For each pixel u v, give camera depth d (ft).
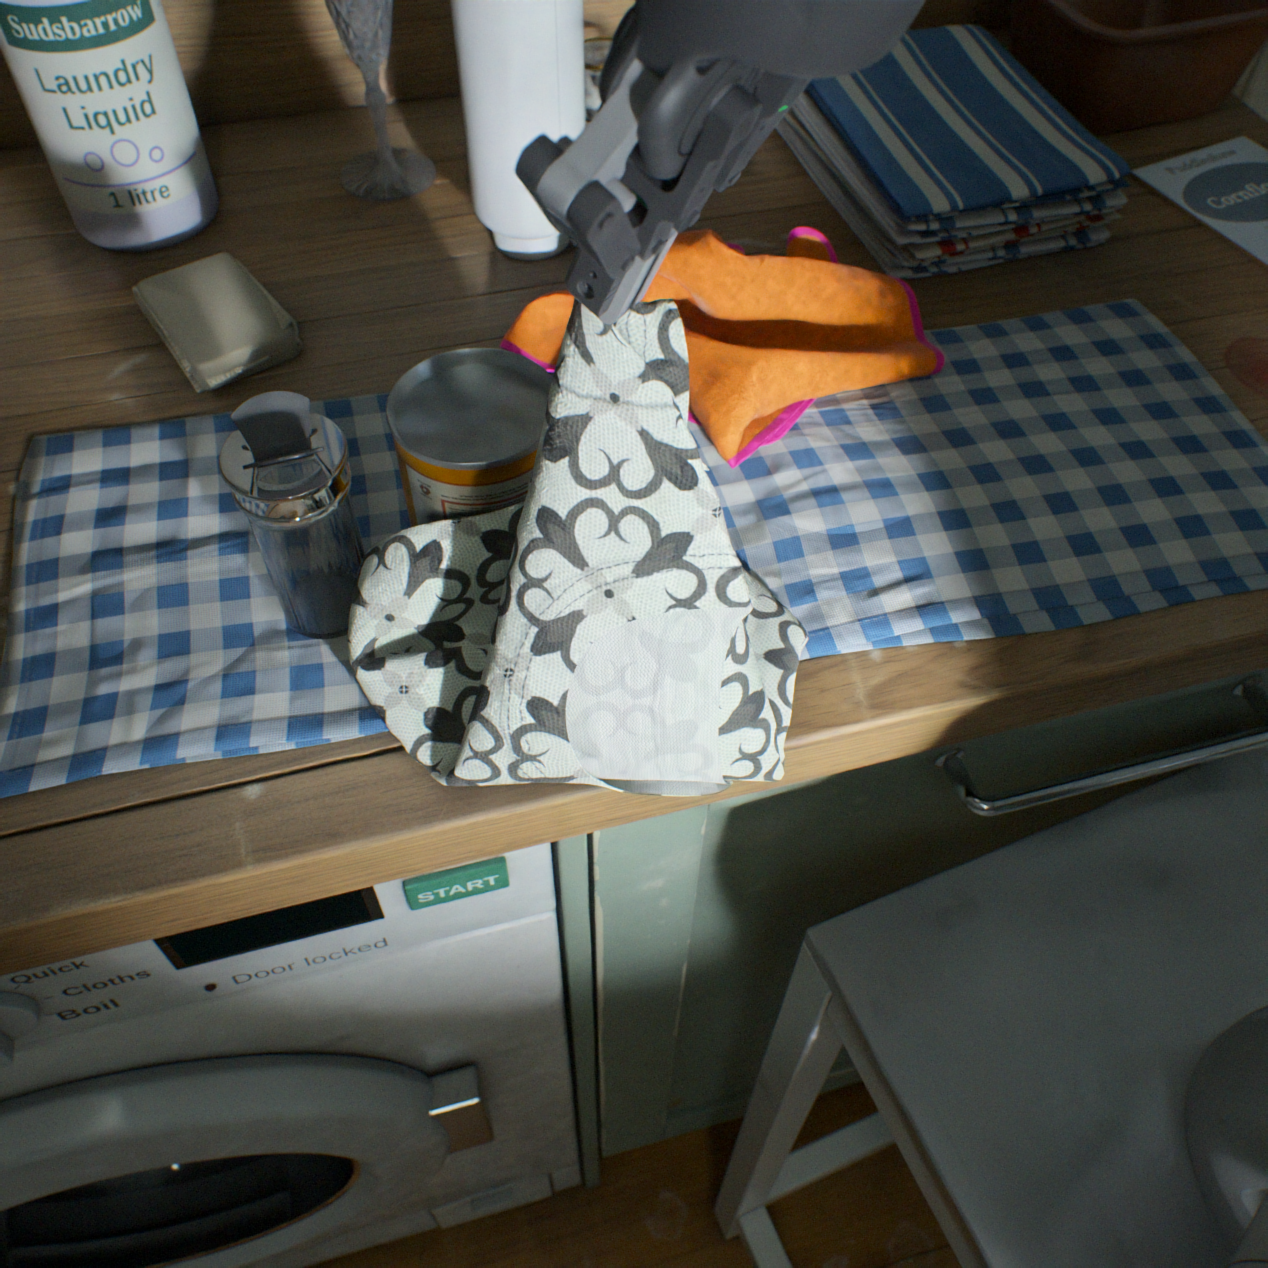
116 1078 2.103
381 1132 2.428
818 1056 2.320
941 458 2.021
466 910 2.003
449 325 2.254
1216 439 2.058
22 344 2.198
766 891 2.383
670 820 1.952
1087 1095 1.832
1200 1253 1.692
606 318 1.219
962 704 1.706
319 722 1.649
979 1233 1.705
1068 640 1.778
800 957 2.085
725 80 0.896
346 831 1.553
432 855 1.612
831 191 2.554
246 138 2.690
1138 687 1.823
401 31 2.674
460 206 2.521
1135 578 1.844
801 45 0.800
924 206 2.230
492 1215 3.890
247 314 2.161
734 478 1.982
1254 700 2.137
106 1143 2.061
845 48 0.812
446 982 2.224
